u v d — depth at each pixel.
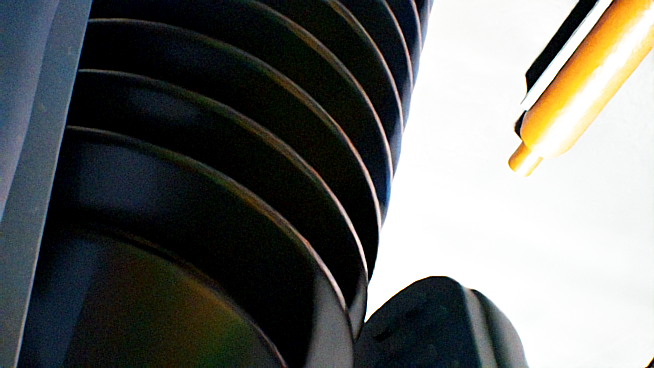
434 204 0.315
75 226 0.109
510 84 0.288
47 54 0.096
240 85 0.125
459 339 0.128
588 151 0.296
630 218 0.307
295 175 0.121
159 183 0.112
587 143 0.295
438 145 0.303
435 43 0.285
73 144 0.112
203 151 0.119
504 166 0.304
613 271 0.319
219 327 0.110
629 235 0.310
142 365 0.107
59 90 0.094
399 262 0.329
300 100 0.126
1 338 0.070
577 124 0.278
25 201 0.081
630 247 0.313
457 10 0.278
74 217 0.114
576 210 0.308
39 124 0.089
